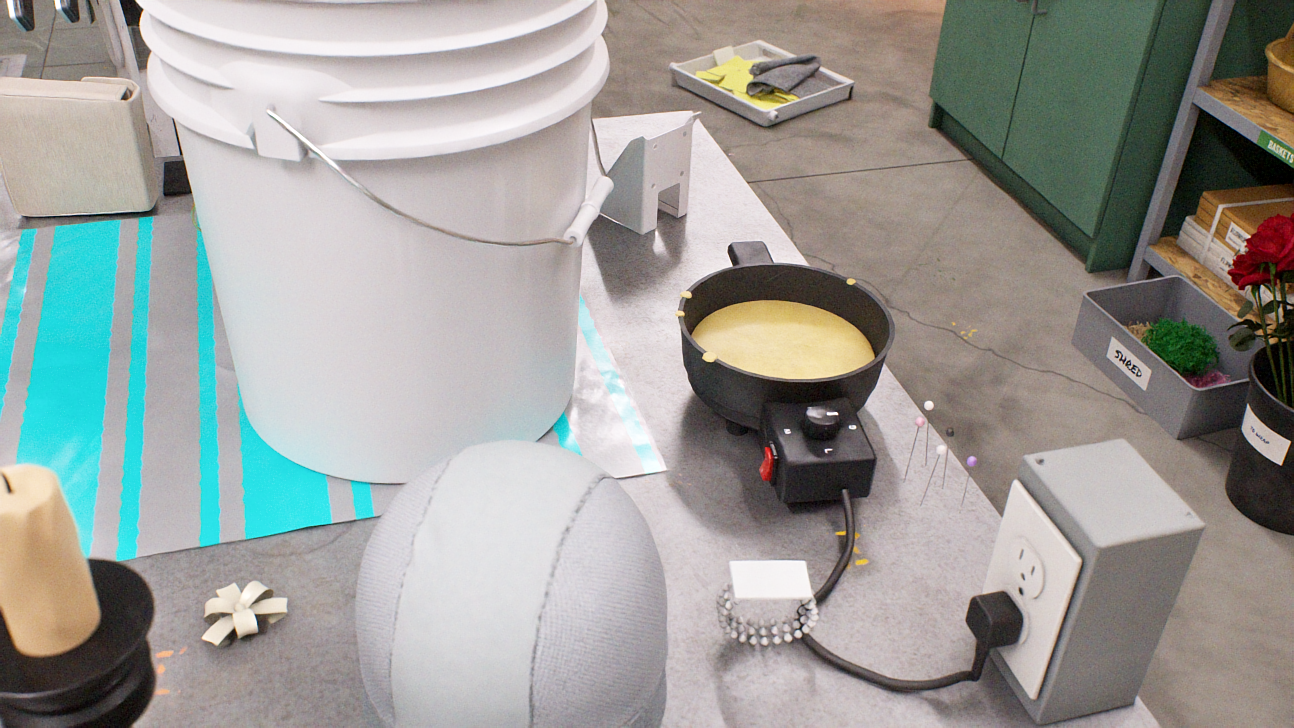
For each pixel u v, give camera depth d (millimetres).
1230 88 2615
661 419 981
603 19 824
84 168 1171
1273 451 2164
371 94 712
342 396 853
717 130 3527
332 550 851
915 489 925
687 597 827
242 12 693
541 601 631
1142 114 2733
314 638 787
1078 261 3006
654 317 1099
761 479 927
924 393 2548
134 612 488
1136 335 2671
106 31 1499
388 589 651
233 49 711
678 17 4243
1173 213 2928
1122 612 705
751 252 1070
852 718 752
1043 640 718
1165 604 713
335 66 703
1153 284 2699
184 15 718
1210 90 2602
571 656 639
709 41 4075
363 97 710
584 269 1160
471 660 630
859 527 889
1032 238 3089
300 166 746
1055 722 755
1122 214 2884
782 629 808
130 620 485
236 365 916
